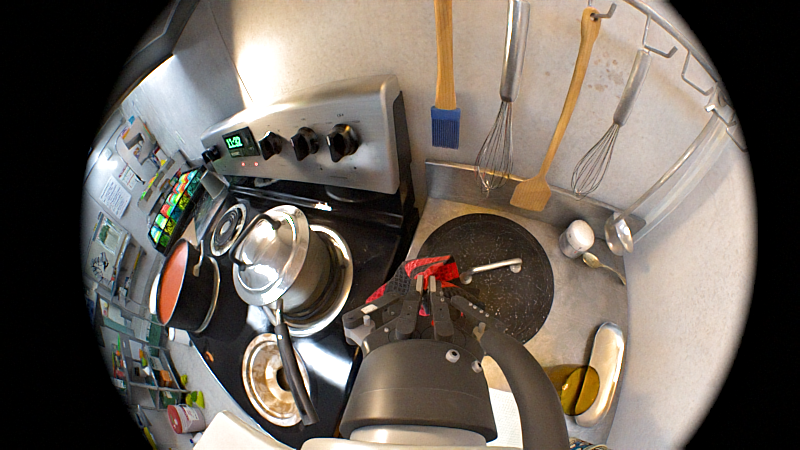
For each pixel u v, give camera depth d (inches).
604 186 10.41
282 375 12.74
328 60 8.94
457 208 16.72
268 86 10.85
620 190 9.85
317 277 12.30
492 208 16.17
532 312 11.33
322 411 9.49
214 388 32.43
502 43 6.29
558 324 11.22
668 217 7.55
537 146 10.62
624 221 10.41
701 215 3.93
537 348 10.70
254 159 14.15
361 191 14.36
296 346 11.94
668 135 4.60
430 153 14.18
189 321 10.04
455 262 12.95
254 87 10.87
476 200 16.00
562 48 5.17
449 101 7.74
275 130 11.06
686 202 5.46
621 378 7.68
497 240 13.63
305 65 9.27
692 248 4.75
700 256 3.88
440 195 16.89
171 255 12.00
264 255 9.82
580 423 6.83
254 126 11.13
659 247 8.42
